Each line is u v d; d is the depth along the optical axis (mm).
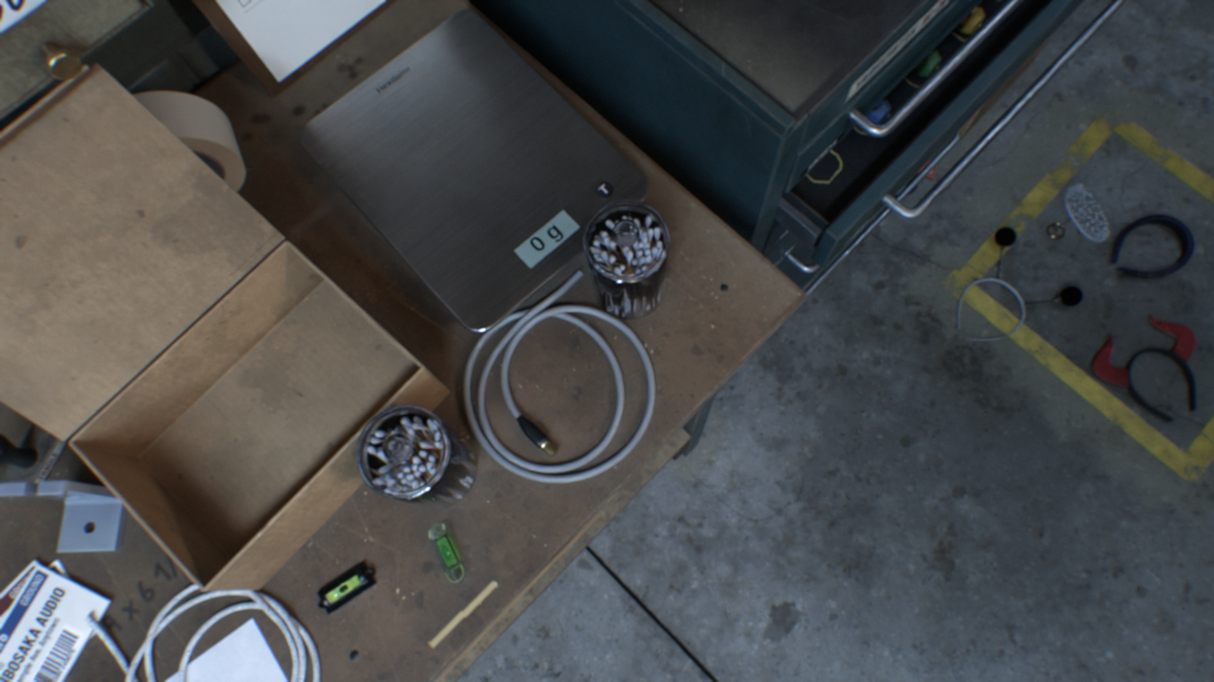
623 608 1455
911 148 792
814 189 849
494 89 754
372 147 738
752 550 1481
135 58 732
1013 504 1495
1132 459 1515
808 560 1473
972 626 1433
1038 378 1565
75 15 495
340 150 738
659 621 1458
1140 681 1400
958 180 1697
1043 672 1408
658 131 801
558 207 716
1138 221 1634
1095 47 1787
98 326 595
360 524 664
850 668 1417
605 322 712
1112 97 1748
